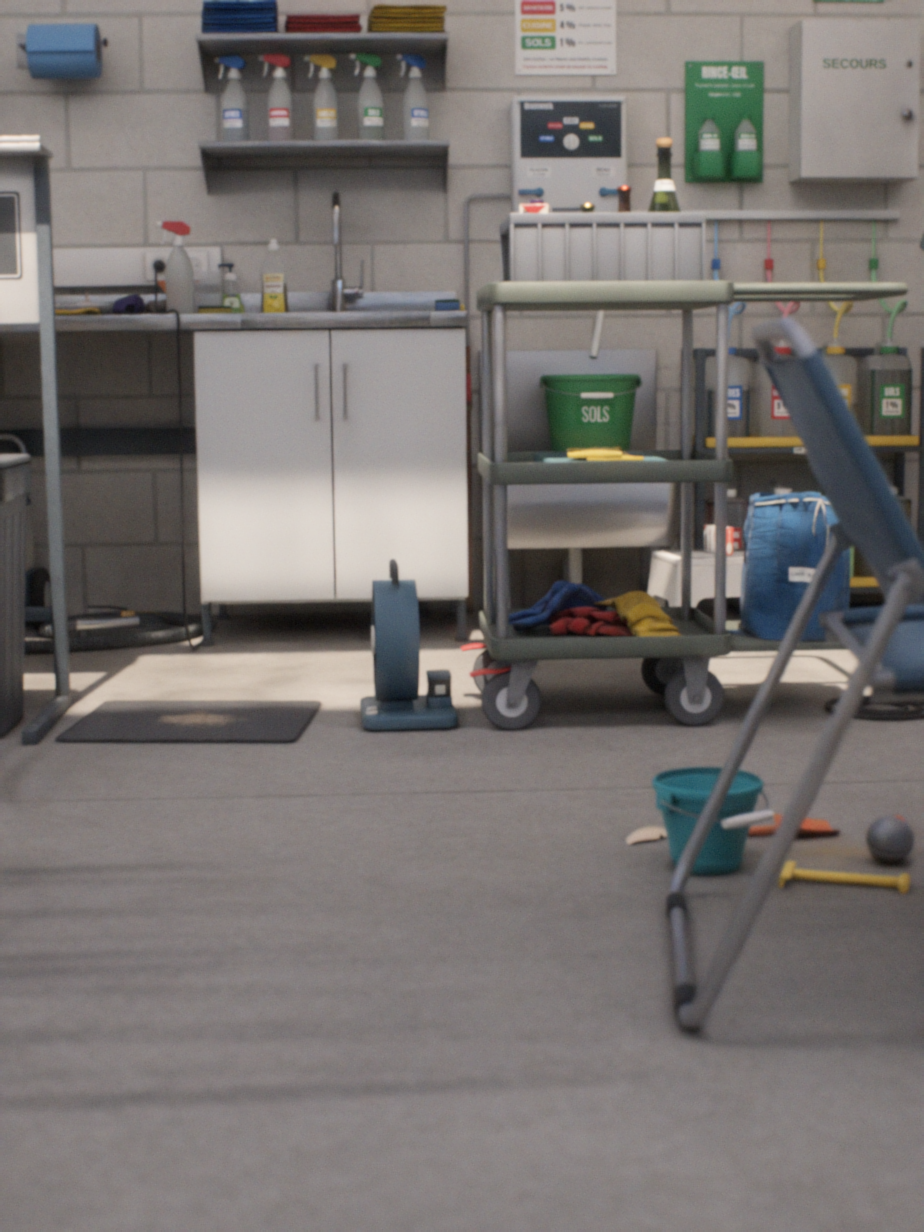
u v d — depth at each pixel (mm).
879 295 3682
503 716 3608
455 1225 1530
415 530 4700
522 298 3452
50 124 5113
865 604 5439
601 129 5075
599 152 5084
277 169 5169
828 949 2245
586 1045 1937
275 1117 1757
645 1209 1555
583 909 2425
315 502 4674
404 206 5204
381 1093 1814
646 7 5161
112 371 5224
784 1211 1547
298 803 3032
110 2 5074
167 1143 1698
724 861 2573
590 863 2648
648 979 2144
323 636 4909
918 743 3451
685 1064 1880
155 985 2139
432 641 4800
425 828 2860
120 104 5116
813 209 5271
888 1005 2044
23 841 2800
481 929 2343
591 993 2099
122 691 4102
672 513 4911
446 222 5218
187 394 5247
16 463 3594
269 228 5191
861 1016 2011
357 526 4690
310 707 3851
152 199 5159
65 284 5133
